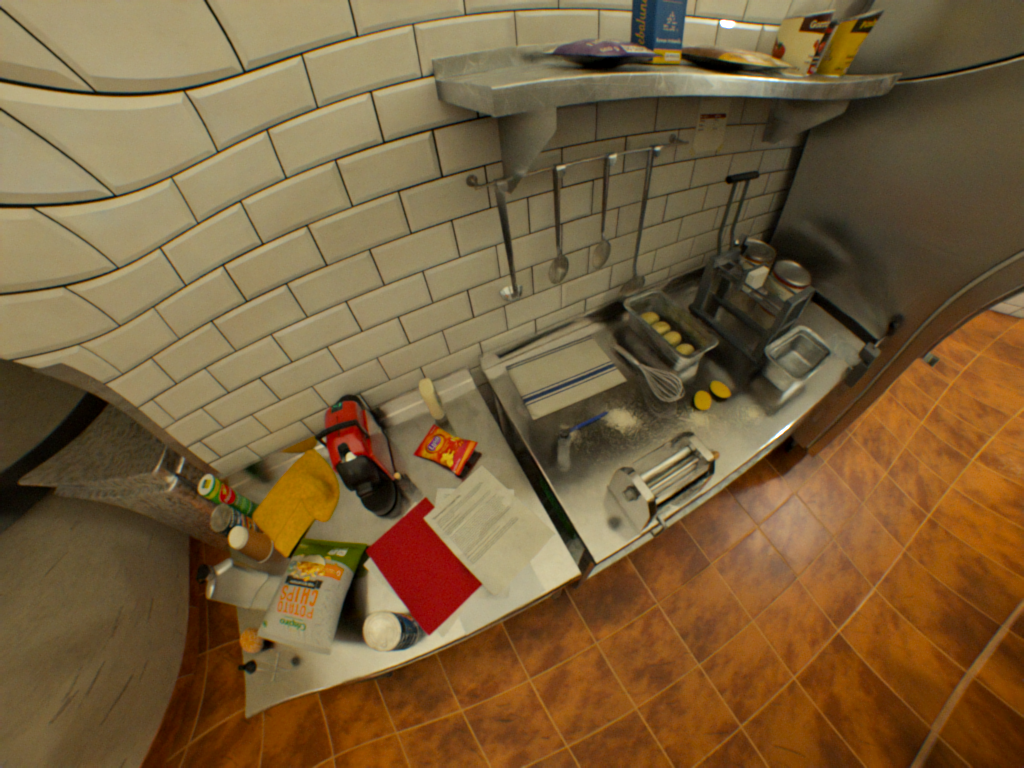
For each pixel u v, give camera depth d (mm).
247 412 840
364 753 1032
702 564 1478
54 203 381
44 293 430
